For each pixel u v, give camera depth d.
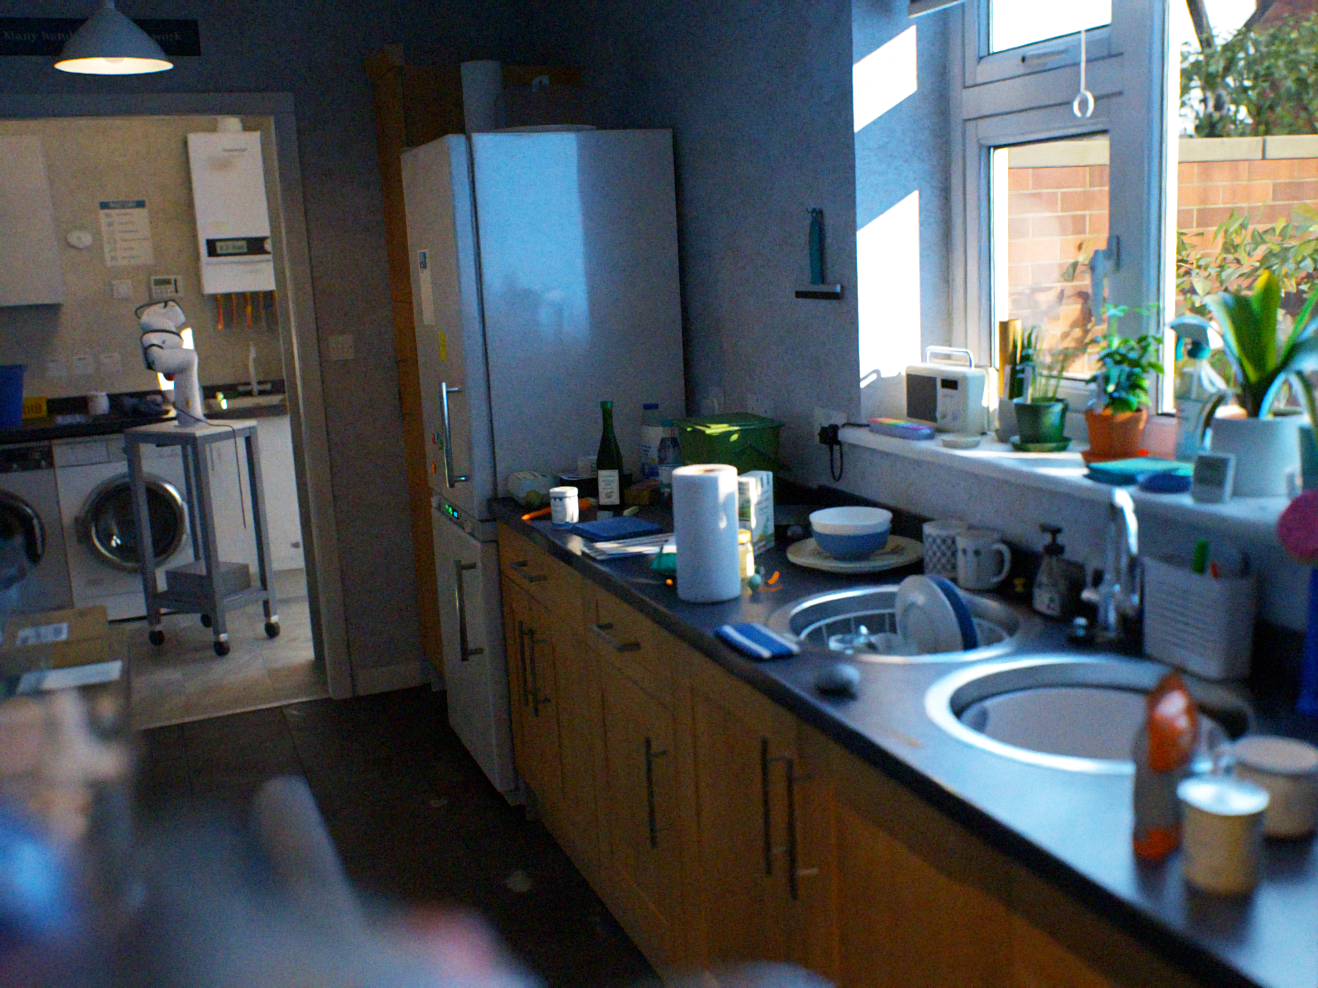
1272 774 1.361
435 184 3.473
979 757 1.624
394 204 4.280
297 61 4.348
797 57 2.921
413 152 3.676
